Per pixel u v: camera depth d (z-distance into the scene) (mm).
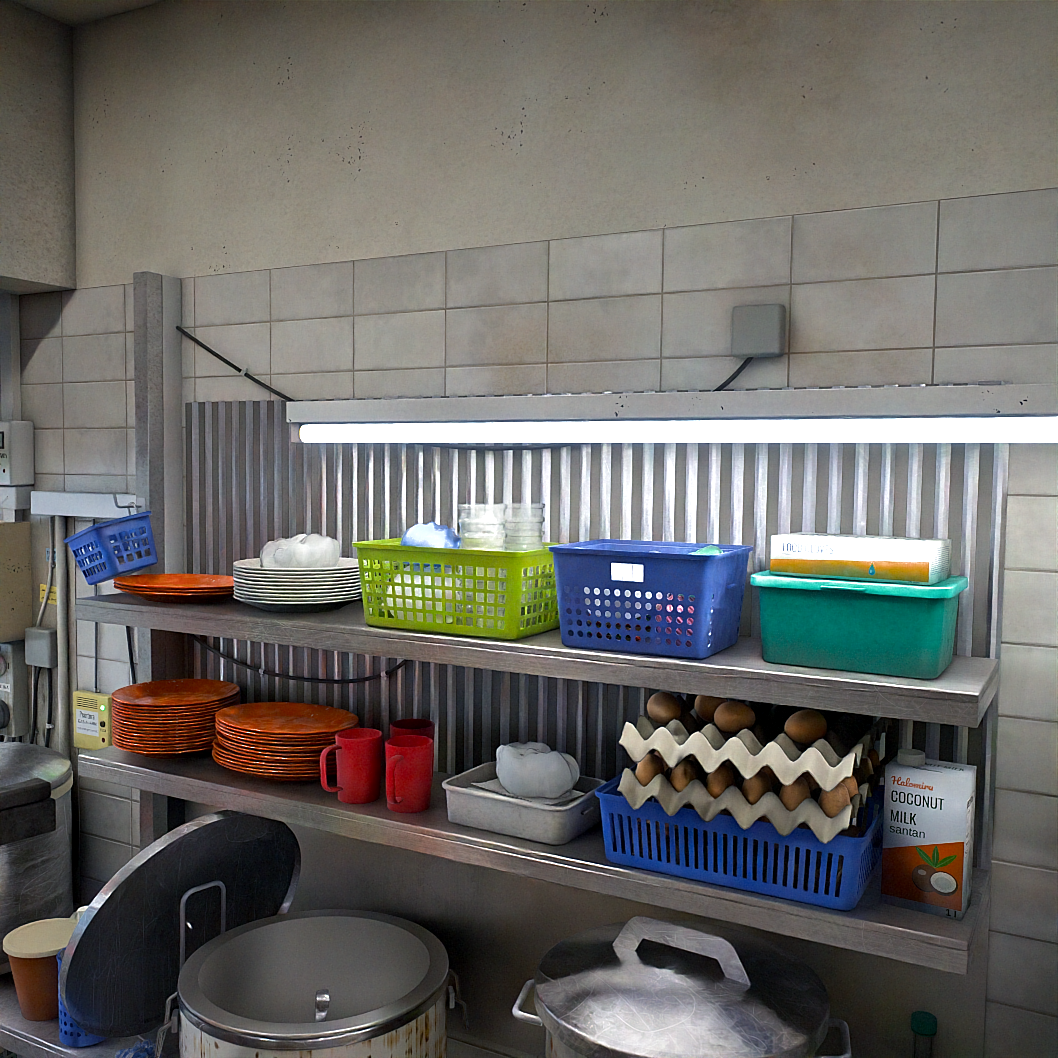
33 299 2343
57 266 2230
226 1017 1563
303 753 1773
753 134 1552
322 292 1952
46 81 2188
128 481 2226
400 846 1595
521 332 1755
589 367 1699
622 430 1370
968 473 1429
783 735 1337
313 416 1601
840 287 1503
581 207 1691
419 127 1831
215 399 2095
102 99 2205
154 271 2158
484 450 1799
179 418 2133
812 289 1522
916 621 1262
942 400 1170
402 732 1738
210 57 2055
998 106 1394
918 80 1439
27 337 2359
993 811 1442
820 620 1319
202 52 2064
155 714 1869
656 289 1637
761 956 1392
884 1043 1525
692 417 1312
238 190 2037
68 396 2303
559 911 1773
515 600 1497
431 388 1847
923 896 1291
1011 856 1433
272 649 2054
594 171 1677
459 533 1832
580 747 1735
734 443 1585
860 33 1472
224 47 2036
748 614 1591
